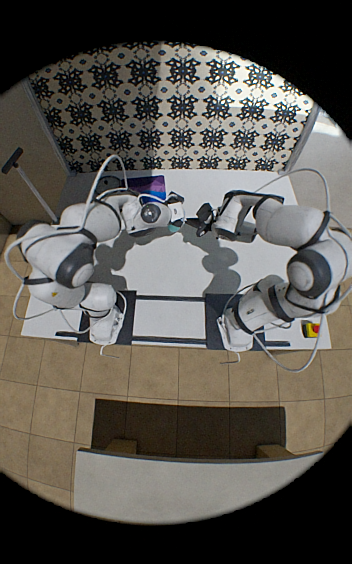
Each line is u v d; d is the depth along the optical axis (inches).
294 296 21.09
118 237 53.07
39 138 54.79
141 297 45.86
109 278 48.93
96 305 30.35
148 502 39.00
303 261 16.45
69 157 58.21
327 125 42.96
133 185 59.45
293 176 61.79
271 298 24.14
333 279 15.93
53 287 21.16
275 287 24.88
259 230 22.64
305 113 40.64
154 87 40.41
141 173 61.15
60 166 64.29
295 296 20.96
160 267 49.00
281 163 55.14
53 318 46.25
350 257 15.93
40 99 42.19
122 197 28.02
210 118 46.04
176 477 40.87
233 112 44.04
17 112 46.82
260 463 40.35
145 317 44.80
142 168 61.26
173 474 41.16
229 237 30.19
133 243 52.06
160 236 52.23
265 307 25.52
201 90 40.26
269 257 47.87
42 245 18.49
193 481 40.26
